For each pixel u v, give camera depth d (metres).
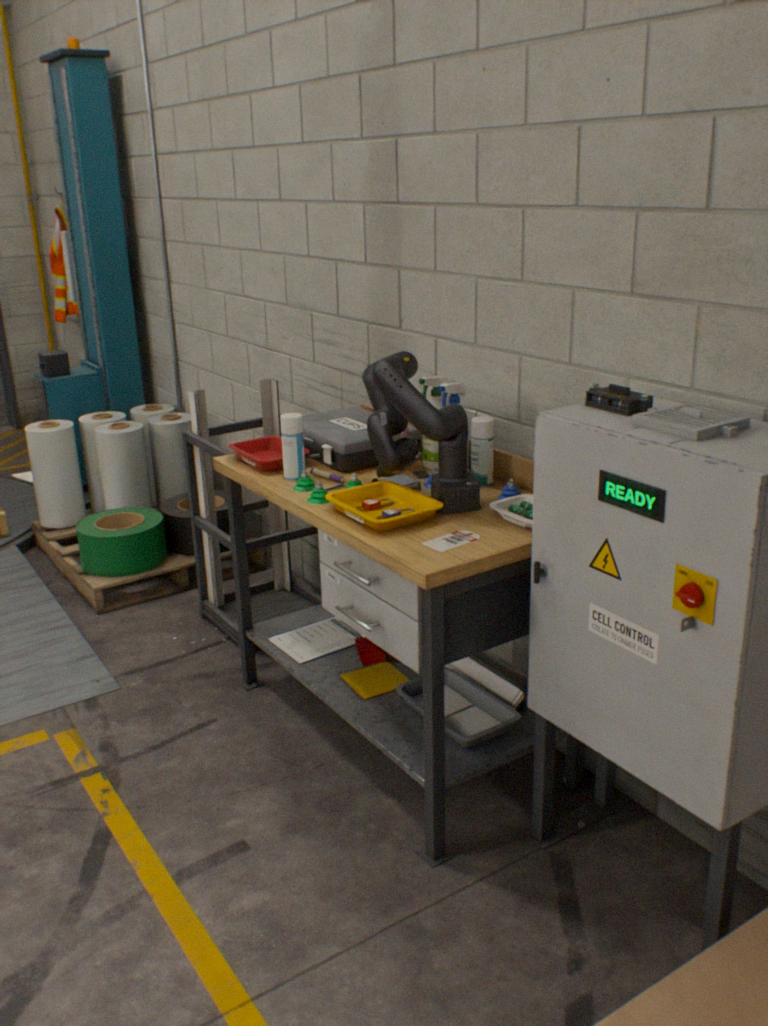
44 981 2.172
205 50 3.974
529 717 2.746
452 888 2.414
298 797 2.782
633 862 2.484
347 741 3.047
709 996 1.759
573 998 2.085
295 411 3.979
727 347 2.133
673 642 1.959
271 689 3.366
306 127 3.433
